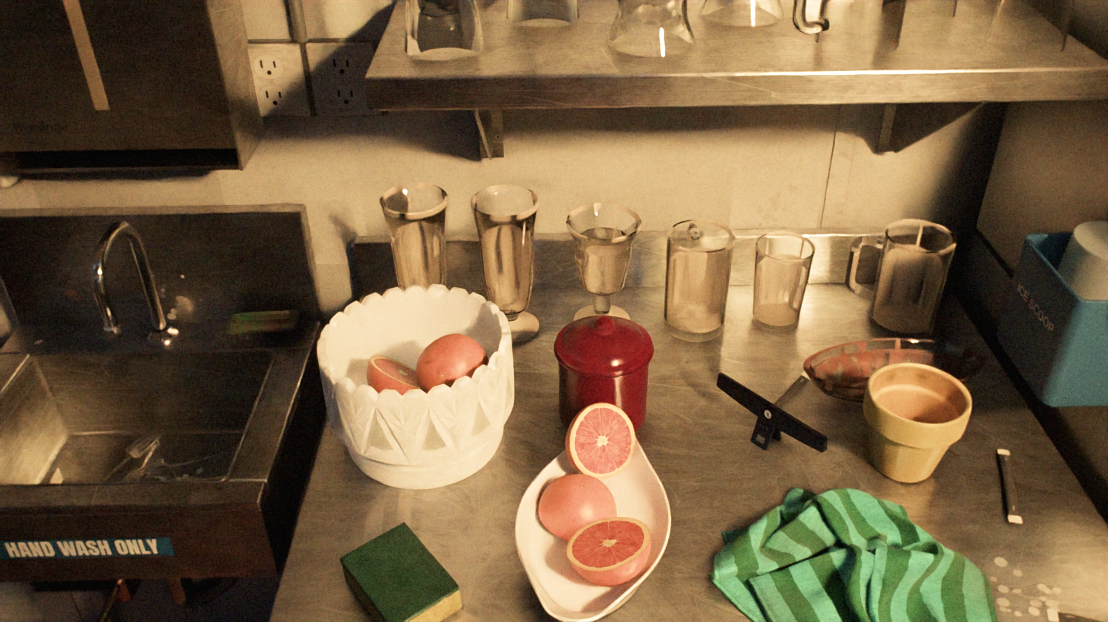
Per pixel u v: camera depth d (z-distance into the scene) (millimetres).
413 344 1103
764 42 967
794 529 913
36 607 1680
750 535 893
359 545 932
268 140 1212
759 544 902
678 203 1279
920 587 874
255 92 1161
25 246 1250
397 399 908
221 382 1291
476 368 961
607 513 925
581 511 913
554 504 922
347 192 1256
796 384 1127
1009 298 1007
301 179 1244
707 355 1188
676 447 1047
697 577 897
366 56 1142
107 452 1292
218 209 1242
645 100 909
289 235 1251
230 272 1280
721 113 1208
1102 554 918
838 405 1106
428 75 893
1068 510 966
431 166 1239
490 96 903
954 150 1246
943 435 938
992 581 892
